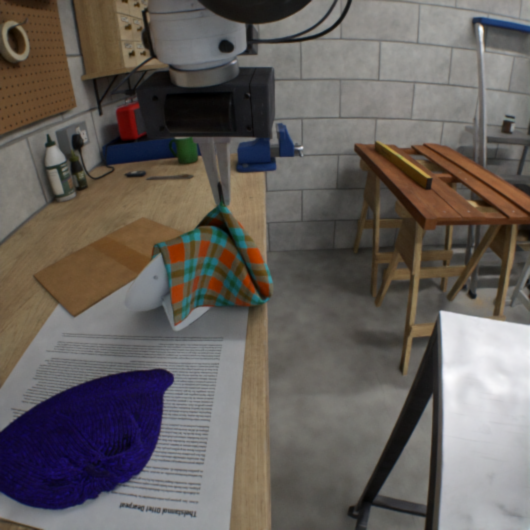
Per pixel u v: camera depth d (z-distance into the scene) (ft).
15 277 2.004
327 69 5.594
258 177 3.304
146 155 4.281
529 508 0.715
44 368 1.349
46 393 1.233
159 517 0.852
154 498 0.902
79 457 0.910
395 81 5.672
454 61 5.391
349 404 4.328
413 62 5.458
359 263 7.175
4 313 1.684
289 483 3.461
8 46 2.146
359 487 3.349
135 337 1.522
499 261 5.711
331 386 4.606
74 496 0.832
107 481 0.893
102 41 3.505
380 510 3.095
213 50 0.846
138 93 0.998
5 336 1.524
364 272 6.888
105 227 2.555
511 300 5.598
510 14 4.789
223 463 1.010
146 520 0.841
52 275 1.979
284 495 3.342
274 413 4.289
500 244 4.409
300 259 7.416
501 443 0.906
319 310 5.992
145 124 1.087
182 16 0.760
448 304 5.873
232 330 1.547
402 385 4.503
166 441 1.078
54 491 0.827
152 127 1.094
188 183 3.279
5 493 0.828
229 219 1.437
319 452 3.772
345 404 4.333
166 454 1.035
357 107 5.972
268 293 1.505
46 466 0.875
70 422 1.001
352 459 3.654
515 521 0.696
